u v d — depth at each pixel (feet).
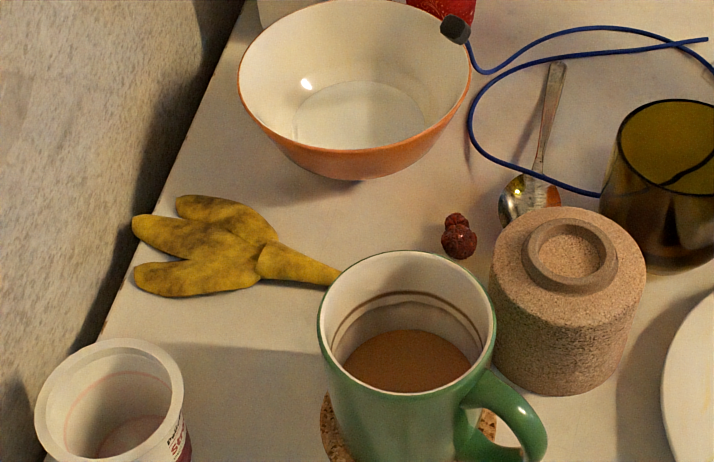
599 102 2.069
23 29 1.457
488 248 1.806
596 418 1.555
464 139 2.008
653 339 1.654
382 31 2.012
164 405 1.536
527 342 1.482
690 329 1.593
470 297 1.382
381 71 2.049
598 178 1.917
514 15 2.289
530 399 1.584
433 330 1.534
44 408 1.360
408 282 1.445
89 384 1.459
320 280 1.727
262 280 1.776
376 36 2.021
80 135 1.692
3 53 1.408
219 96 2.133
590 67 2.149
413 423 1.287
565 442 1.529
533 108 2.064
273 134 1.723
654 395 1.580
